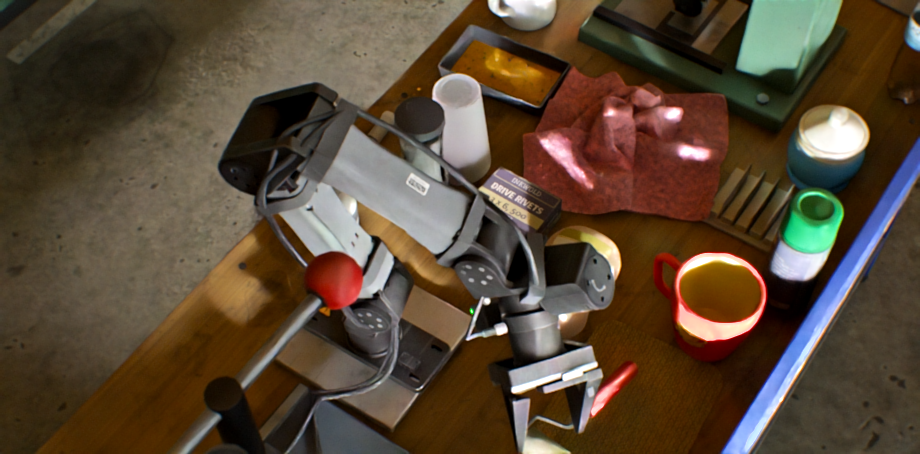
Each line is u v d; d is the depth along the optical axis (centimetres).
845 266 144.5
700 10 171.3
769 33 162.5
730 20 175.9
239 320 153.4
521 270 123.9
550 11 179.6
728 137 168.7
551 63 175.2
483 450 142.7
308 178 119.1
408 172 119.9
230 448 104.3
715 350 144.1
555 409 145.2
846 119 154.7
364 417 145.4
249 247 159.7
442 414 145.4
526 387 126.6
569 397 135.0
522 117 171.5
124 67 296.5
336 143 115.7
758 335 150.8
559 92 172.3
